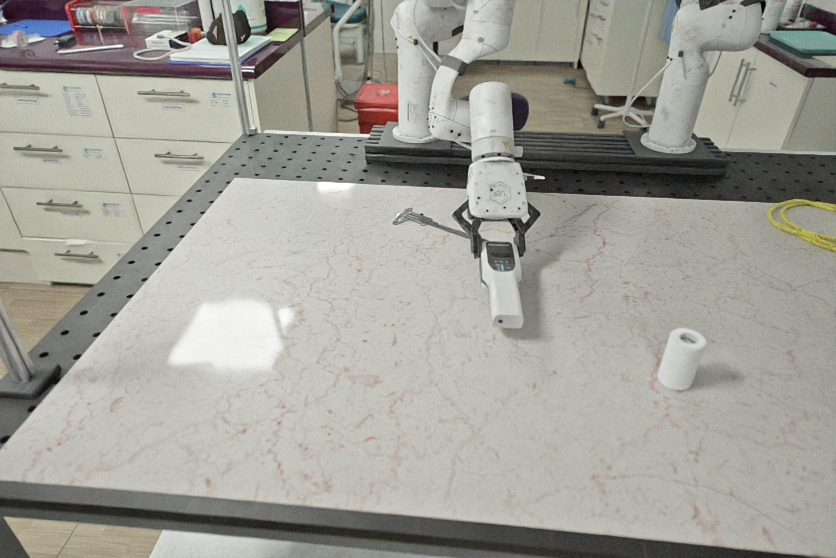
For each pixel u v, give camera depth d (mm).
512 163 1003
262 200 1262
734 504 647
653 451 706
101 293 976
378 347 861
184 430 728
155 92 1859
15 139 2041
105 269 2316
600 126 4048
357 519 628
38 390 777
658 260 1067
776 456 702
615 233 1150
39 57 1863
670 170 1387
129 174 2075
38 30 2191
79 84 1905
